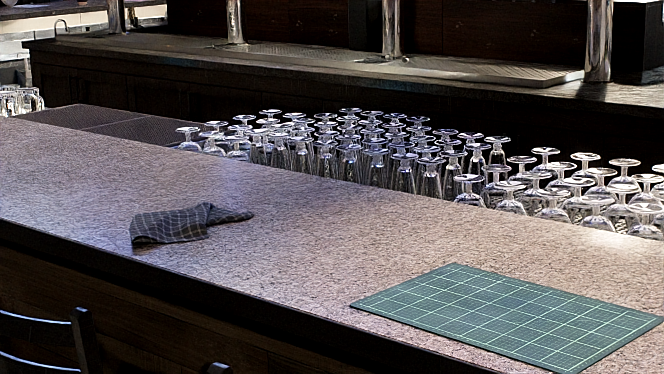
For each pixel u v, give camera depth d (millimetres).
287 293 1906
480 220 2320
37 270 2965
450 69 4620
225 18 6301
